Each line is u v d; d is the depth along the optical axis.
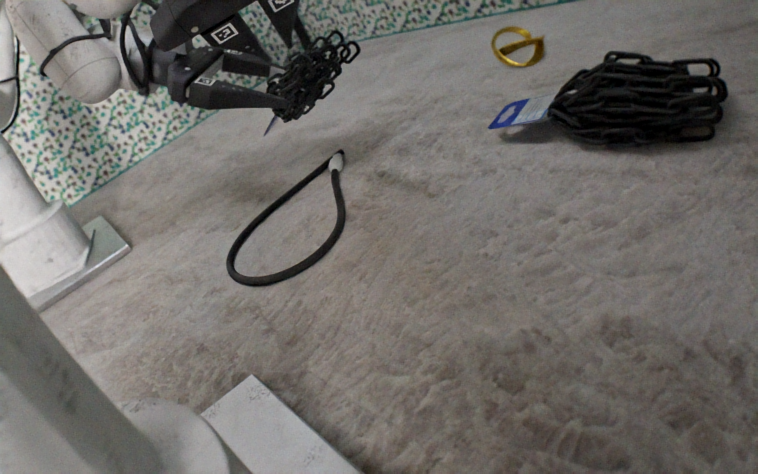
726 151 0.203
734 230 0.162
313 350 0.282
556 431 0.149
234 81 1.114
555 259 0.235
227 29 0.371
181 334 0.370
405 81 0.648
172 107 1.054
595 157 0.286
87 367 0.384
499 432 0.166
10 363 0.106
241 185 0.611
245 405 0.252
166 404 0.179
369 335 0.269
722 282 0.147
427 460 0.174
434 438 0.182
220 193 0.622
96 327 0.445
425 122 0.498
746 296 0.132
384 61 0.790
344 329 0.286
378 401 0.220
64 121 0.958
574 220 0.251
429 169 0.408
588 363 0.167
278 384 0.269
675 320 0.152
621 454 0.122
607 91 0.267
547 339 0.193
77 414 0.117
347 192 0.452
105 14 0.252
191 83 0.482
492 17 0.699
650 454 0.113
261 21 1.142
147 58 0.526
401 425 0.199
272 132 0.749
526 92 0.429
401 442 0.190
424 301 0.270
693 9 0.356
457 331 0.234
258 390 0.258
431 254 0.306
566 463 0.134
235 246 0.454
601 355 0.166
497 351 0.206
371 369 0.244
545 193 0.289
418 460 0.176
